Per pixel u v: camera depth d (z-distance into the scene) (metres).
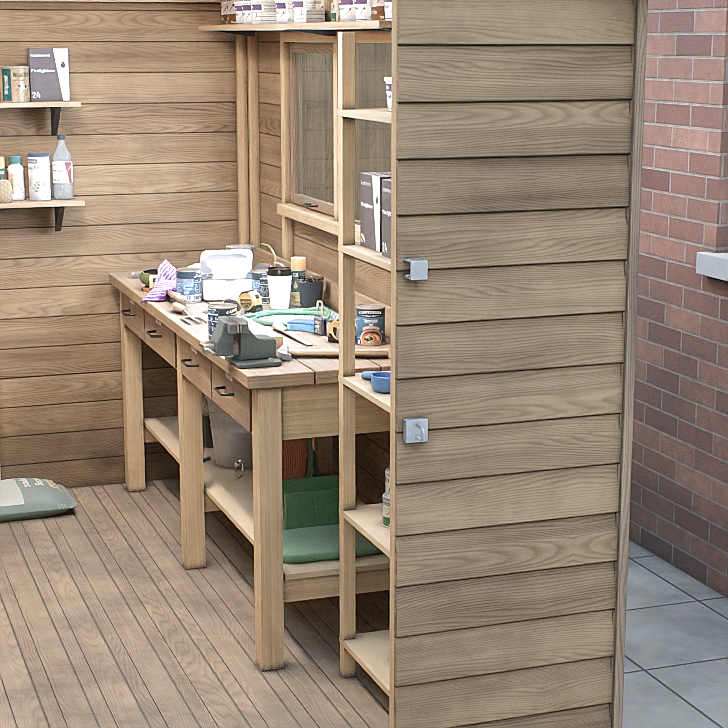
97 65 6.104
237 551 5.596
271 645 4.527
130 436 6.279
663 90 5.307
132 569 5.405
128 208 6.251
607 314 3.564
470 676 3.624
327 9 4.967
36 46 6.014
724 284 5.034
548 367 3.531
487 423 3.506
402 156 3.318
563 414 3.567
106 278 6.275
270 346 4.474
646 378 5.547
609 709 3.766
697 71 5.099
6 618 4.948
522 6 3.346
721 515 5.144
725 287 5.029
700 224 5.144
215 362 4.655
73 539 5.728
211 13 6.215
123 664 4.586
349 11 4.690
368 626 4.884
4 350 6.193
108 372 6.350
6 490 5.992
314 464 5.238
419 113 3.320
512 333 3.487
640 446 5.621
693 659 4.640
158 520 5.954
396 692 3.566
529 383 3.526
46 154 5.968
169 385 6.447
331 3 4.902
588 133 3.454
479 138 3.369
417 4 3.268
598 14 3.408
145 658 4.630
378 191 4.078
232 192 6.382
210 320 4.759
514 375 3.514
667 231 5.344
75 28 6.050
